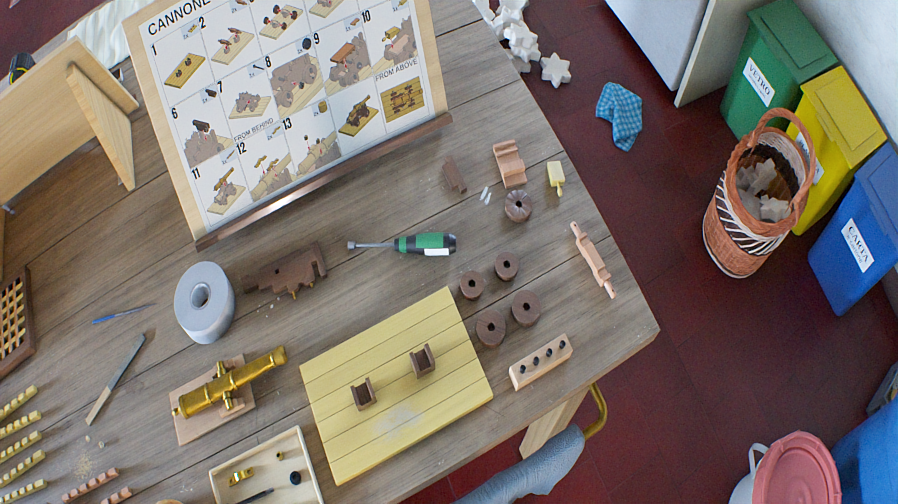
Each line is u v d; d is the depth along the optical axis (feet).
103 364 2.550
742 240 5.137
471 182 2.955
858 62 5.063
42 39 7.625
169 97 2.399
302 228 2.855
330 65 2.683
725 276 5.689
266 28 2.473
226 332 2.630
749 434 4.986
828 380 5.160
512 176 2.946
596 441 5.034
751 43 5.574
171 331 2.629
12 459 2.306
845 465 4.279
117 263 2.786
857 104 4.932
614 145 6.363
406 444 2.388
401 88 2.887
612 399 5.188
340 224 2.861
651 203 6.051
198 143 2.556
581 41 7.047
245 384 2.512
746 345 5.365
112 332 2.622
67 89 2.446
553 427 3.853
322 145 2.840
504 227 2.849
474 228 2.847
